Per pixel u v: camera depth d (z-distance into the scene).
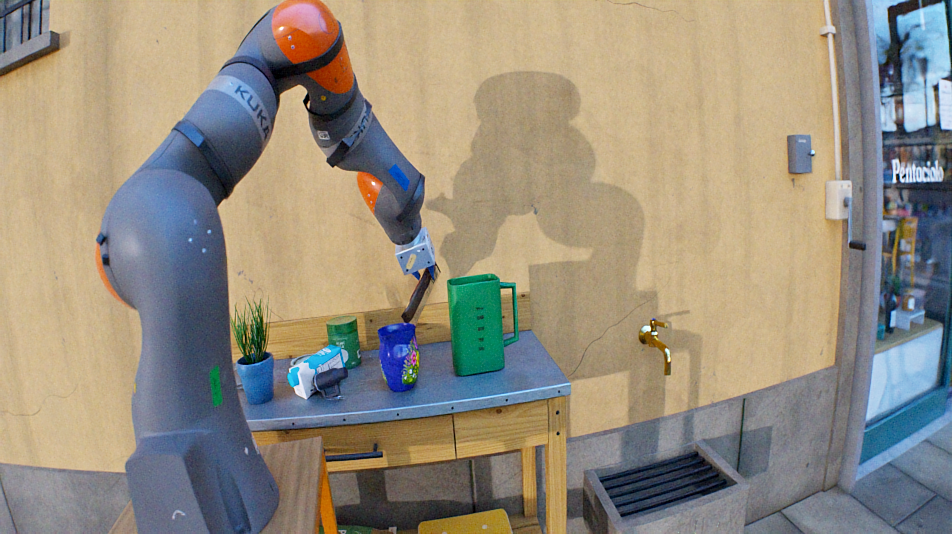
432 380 1.074
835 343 1.540
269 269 1.295
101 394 1.280
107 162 1.196
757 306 1.471
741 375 1.498
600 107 1.332
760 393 1.485
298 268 1.304
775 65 1.371
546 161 1.337
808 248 1.470
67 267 1.217
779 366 1.515
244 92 0.626
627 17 1.306
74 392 1.267
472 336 1.067
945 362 1.706
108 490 1.292
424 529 1.292
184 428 0.504
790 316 1.495
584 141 1.340
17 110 1.123
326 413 0.937
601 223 1.375
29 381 1.241
